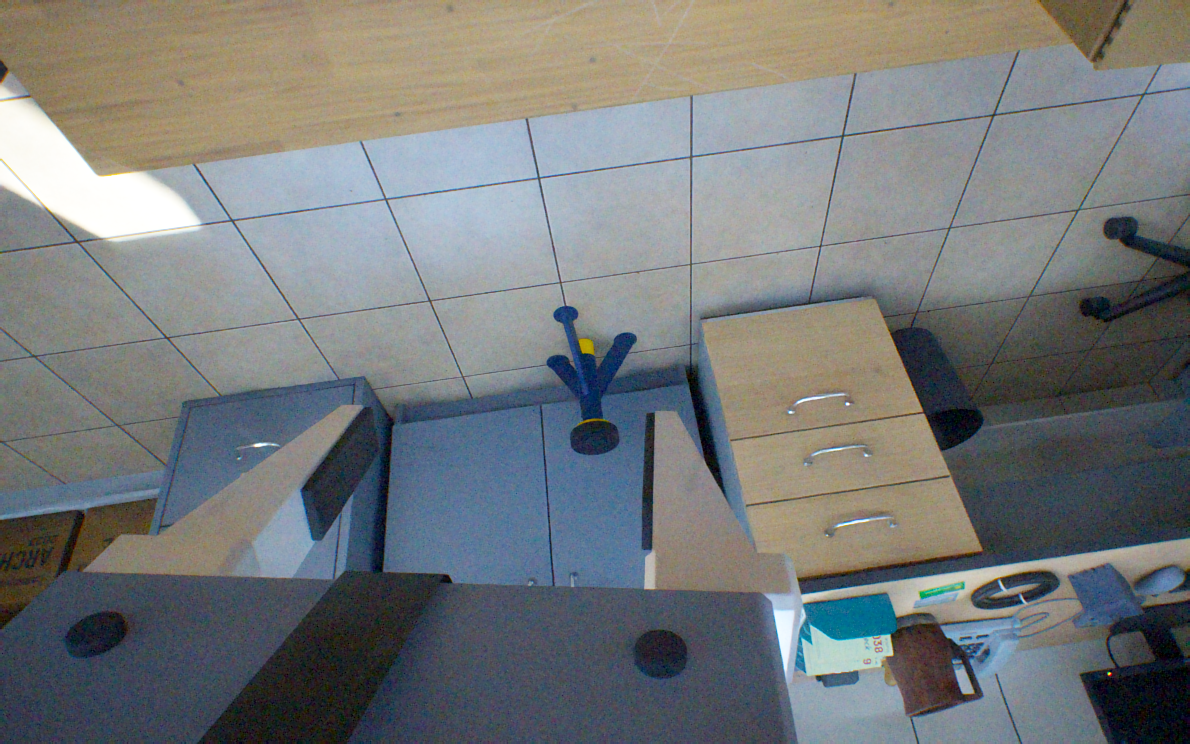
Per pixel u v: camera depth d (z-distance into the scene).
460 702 0.080
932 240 1.724
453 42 0.359
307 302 1.641
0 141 1.245
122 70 0.351
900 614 1.525
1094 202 1.687
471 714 0.078
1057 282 1.912
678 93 0.397
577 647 0.087
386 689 0.081
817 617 1.364
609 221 1.555
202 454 1.772
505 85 0.381
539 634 0.089
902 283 1.838
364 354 1.808
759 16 0.367
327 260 1.548
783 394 1.647
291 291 1.608
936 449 1.542
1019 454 2.292
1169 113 1.503
